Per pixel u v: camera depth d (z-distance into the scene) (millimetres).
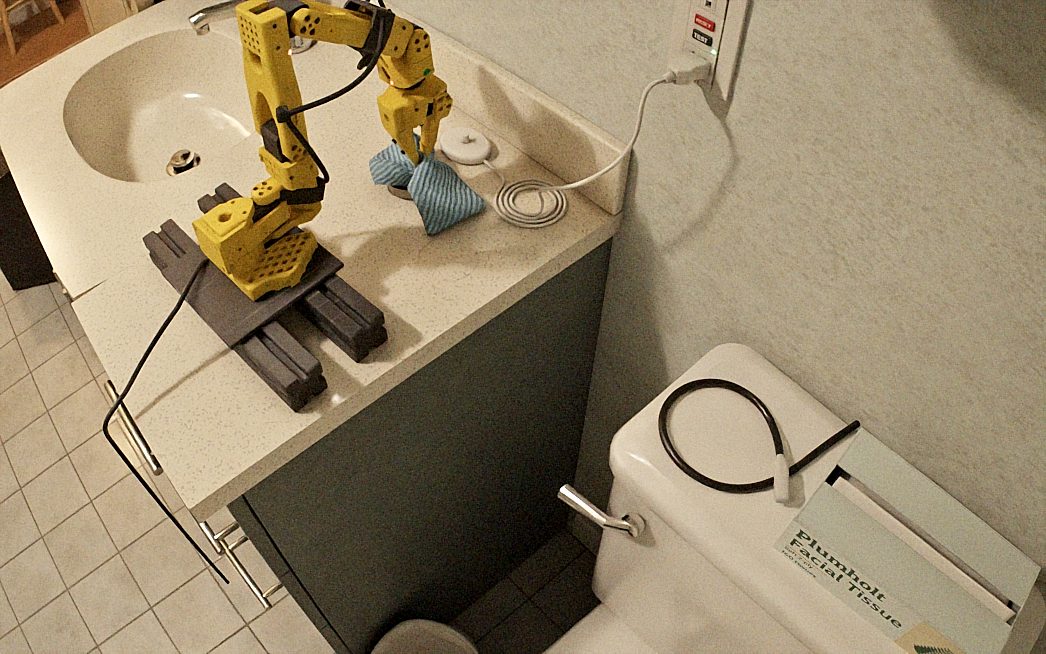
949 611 535
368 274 778
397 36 654
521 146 893
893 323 631
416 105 734
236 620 1350
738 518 656
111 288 761
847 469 620
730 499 667
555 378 1012
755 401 724
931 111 493
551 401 1051
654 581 809
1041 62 400
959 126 481
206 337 724
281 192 685
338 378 699
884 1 472
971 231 519
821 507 598
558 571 1446
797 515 594
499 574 1396
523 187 857
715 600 718
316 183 702
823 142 590
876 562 565
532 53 811
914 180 539
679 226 790
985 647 512
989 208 495
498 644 1352
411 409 797
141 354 708
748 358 765
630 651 953
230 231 652
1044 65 399
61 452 1550
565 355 990
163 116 1164
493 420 956
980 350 566
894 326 632
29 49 2701
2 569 1354
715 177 711
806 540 594
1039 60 401
